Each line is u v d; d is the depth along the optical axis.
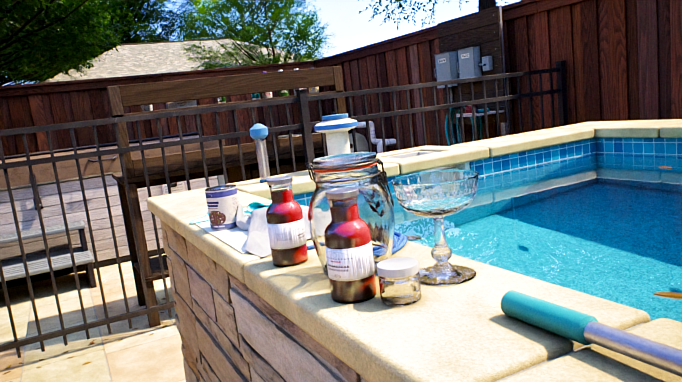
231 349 1.420
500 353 0.582
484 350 0.593
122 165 3.156
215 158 3.469
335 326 0.711
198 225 1.456
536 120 4.960
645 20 3.920
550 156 2.653
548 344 0.590
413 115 6.617
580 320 0.566
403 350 0.615
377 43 6.935
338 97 3.689
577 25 4.424
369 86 7.394
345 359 0.691
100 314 3.748
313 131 7.911
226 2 25.681
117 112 3.202
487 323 0.658
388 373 0.594
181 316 2.047
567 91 4.595
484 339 0.618
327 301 0.794
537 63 4.818
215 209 1.350
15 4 7.645
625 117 4.178
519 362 0.565
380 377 0.613
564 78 4.520
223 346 1.504
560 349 0.586
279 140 3.639
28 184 4.691
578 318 0.569
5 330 3.663
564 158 2.693
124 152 3.150
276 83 3.595
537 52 4.797
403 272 0.731
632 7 4.005
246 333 1.225
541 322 0.608
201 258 1.545
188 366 2.132
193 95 3.378
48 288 4.542
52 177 4.745
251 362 1.228
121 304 3.904
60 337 3.417
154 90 3.279
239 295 1.245
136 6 37.596
